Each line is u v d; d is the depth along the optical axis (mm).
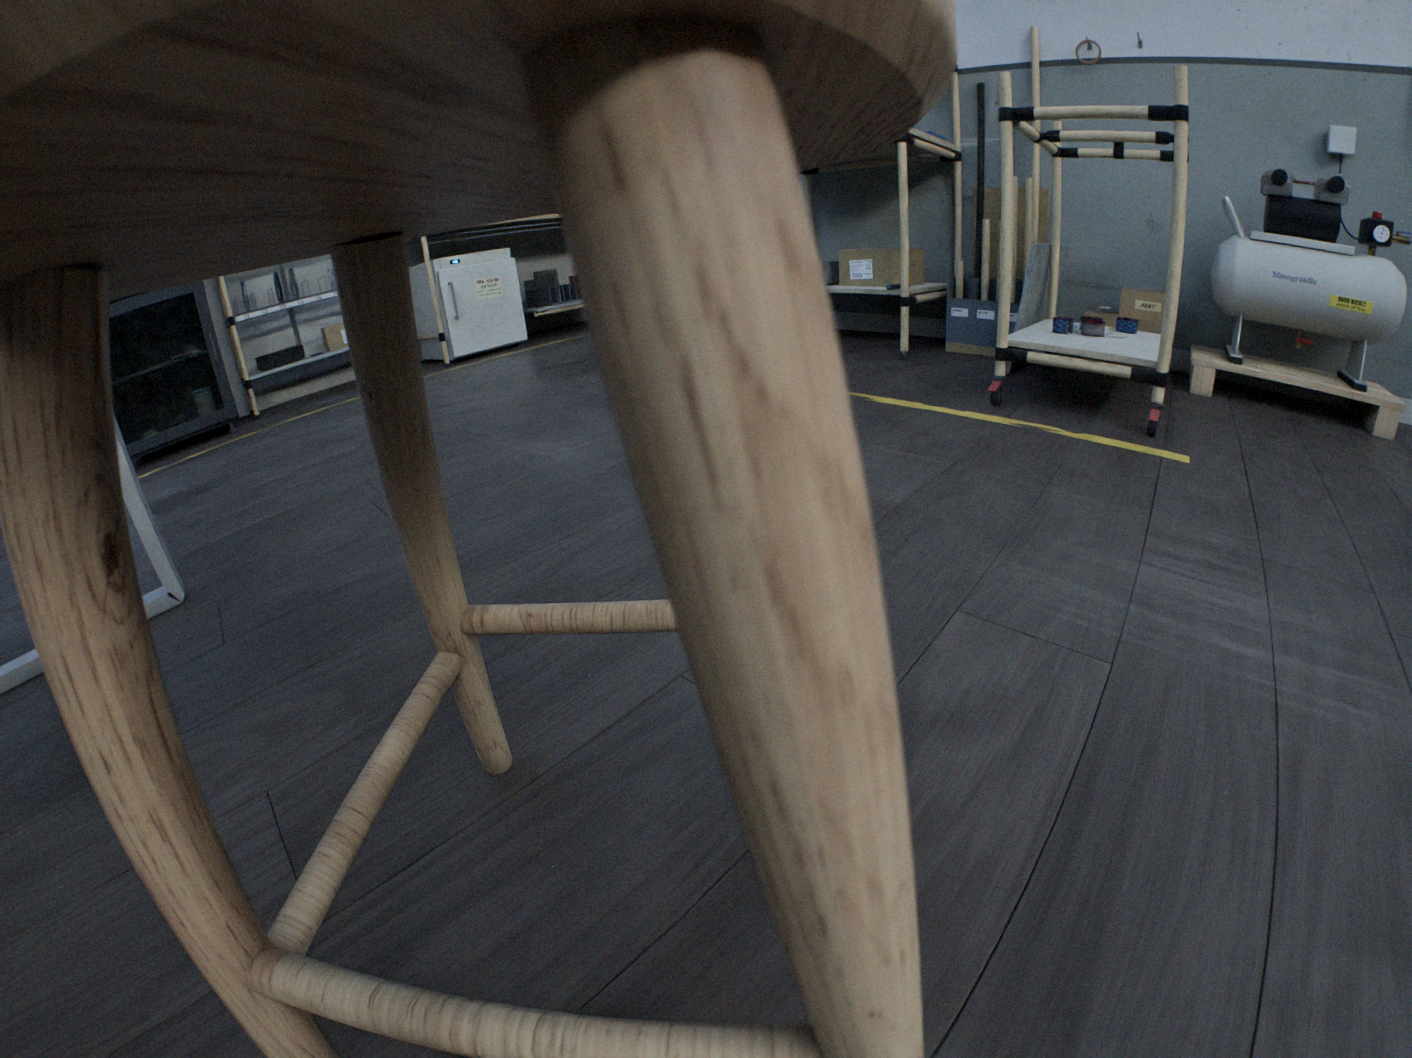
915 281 2078
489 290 2834
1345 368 1205
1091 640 554
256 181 82
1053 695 493
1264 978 224
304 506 1138
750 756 86
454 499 1072
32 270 71
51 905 286
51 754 448
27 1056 179
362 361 241
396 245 222
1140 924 286
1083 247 1764
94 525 99
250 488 1324
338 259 212
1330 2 840
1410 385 1113
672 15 55
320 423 1966
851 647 80
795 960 108
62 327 82
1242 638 510
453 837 410
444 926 339
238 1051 232
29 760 433
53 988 226
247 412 2554
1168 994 240
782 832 90
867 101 99
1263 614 537
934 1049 250
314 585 805
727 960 318
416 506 295
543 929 341
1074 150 1378
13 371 75
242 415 2537
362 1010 140
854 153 163
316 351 2767
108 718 106
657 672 586
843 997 104
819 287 72
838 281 2210
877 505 893
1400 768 310
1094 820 368
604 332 72
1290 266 1114
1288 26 958
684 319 65
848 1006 105
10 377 75
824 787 84
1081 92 1513
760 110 63
